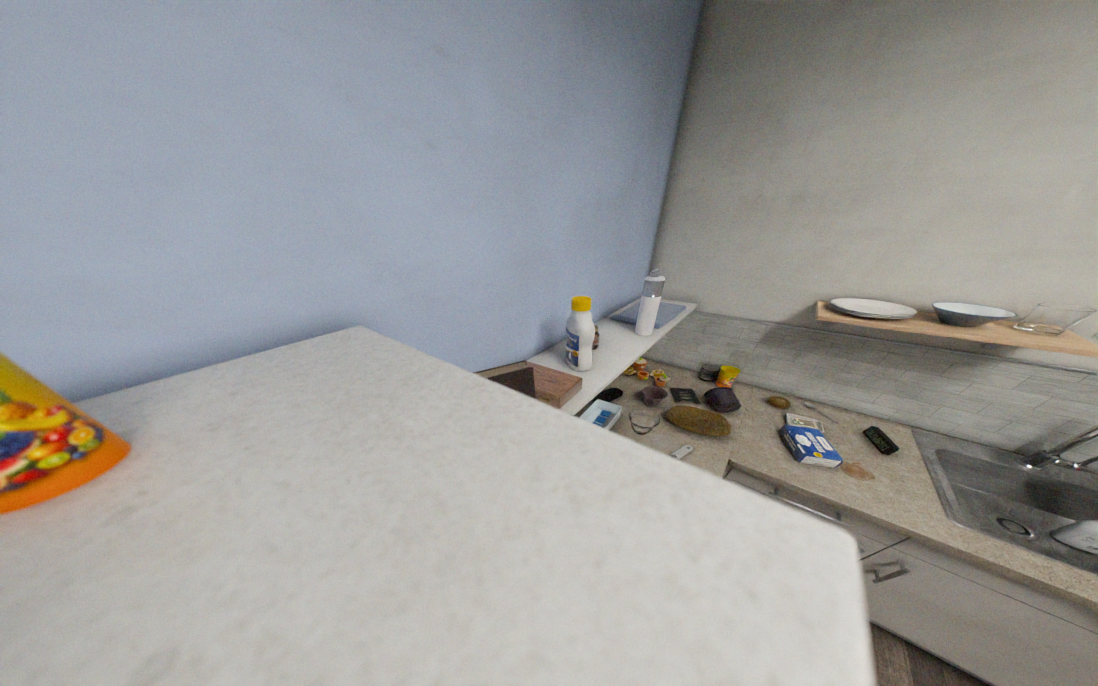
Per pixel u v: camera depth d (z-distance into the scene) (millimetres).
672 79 893
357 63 349
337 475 182
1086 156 658
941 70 703
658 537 142
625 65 708
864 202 888
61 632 116
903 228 871
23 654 111
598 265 997
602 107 704
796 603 117
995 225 776
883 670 1038
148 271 292
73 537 152
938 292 900
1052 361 844
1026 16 616
